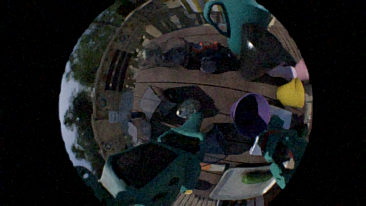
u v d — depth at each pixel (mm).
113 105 640
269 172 103
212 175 213
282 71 81
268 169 112
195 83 244
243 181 134
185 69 253
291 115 82
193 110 203
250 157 164
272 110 129
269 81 140
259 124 108
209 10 61
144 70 344
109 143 592
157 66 312
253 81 167
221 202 549
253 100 127
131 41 569
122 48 532
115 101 643
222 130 209
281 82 113
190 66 245
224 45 194
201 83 233
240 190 149
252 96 112
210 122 223
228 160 200
